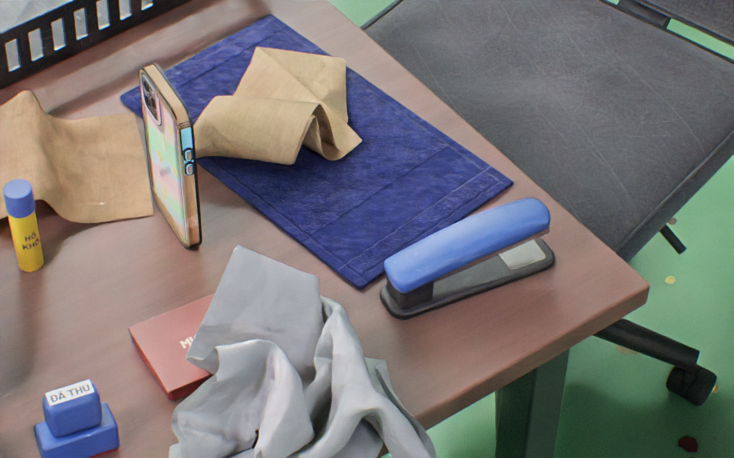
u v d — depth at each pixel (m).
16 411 1.260
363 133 1.484
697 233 2.467
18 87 1.525
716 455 2.178
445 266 1.312
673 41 2.049
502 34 2.056
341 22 1.602
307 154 1.463
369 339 1.318
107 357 1.299
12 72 1.516
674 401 2.241
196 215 1.351
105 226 1.401
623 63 2.014
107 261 1.372
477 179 1.444
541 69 2.018
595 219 1.824
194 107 1.504
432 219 1.408
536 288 1.360
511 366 1.305
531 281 1.365
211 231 1.399
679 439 2.195
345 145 1.454
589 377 2.267
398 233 1.396
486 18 2.073
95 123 1.482
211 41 1.578
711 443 2.192
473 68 2.007
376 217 1.409
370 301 1.346
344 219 1.406
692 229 2.473
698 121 1.939
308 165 1.453
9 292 1.346
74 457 1.218
